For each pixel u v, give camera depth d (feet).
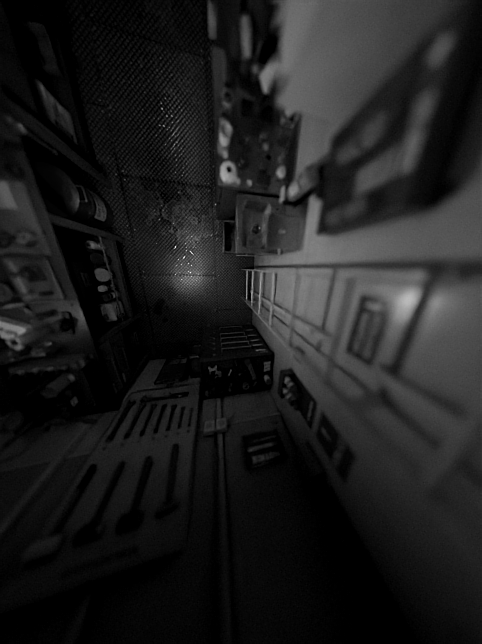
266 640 1.770
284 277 3.890
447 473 0.845
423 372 1.334
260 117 2.937
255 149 3.110
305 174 2.329
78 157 3.631
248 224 4.036
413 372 1.402
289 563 2.236
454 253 1.129
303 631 1.819
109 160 4.696
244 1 2.751
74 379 3.709
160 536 2.295
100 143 4.538
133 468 3.055
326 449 2.627
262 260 5.573
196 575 2.133
